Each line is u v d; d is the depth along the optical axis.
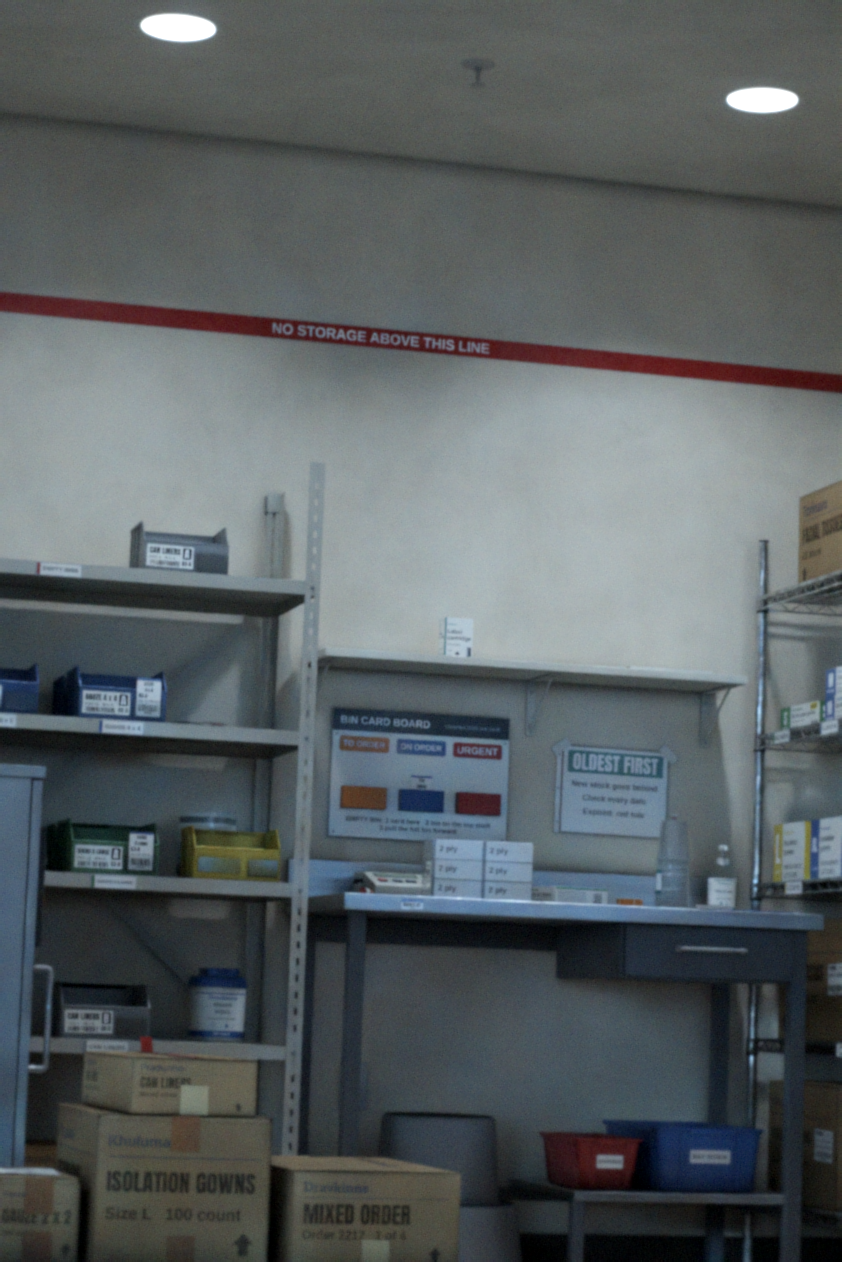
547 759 7.426
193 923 7.139
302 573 7.310
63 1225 4.867
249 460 7.306
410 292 7.468
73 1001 6.771
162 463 7.247
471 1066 7.284
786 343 7.730
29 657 7.105
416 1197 4.991
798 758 7.607
